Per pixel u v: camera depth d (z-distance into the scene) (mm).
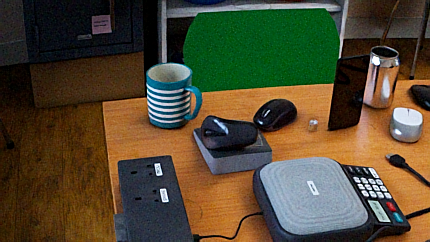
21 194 2086
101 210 2060
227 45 1424
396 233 957
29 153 2266
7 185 2116
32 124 2415
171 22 2888
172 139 1102
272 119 1137
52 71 2416
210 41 1407
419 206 1023
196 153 1076
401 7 3239
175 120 1114
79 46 2367
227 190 1008
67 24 2288
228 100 1219
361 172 1030
